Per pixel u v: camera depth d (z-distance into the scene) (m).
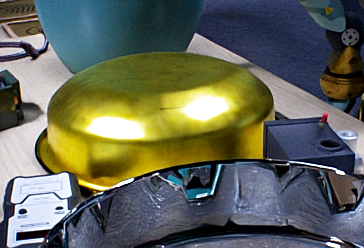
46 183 0.637
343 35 0.865
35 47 1.177
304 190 0.573
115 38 0.934
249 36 4.026
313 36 4.031
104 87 0.711
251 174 0.576
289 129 0.661
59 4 0.921
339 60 0.881
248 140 0.701
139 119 0.664
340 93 0.895
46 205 0.597
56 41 0.972
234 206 0.588
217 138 0.672
